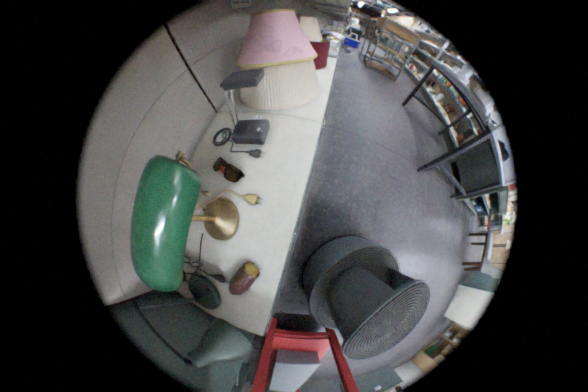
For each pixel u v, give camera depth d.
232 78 0.184
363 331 0.128
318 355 0.305
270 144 0.450
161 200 0.093
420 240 0.563
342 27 0.991
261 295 0.356
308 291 0.361
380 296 0.170
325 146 0.656
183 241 0.127
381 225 0.584
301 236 0.576
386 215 0.594
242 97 0.476
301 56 0.268
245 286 0.316
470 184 0.387
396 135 0.696
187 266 0.361
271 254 0.384
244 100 0.477
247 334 0.323
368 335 0.123
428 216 0.591
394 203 0.606
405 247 0.559
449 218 0.585
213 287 0.341
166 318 0.150
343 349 0.120
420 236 0.568
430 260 0.530
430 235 0.566
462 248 0.512
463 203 0.613
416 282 0.147
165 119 0.229
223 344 0.120
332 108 0.715
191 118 0.355
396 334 0.113
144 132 0.162
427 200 0.612
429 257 0.535
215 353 0.086
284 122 0.470
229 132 0.447
